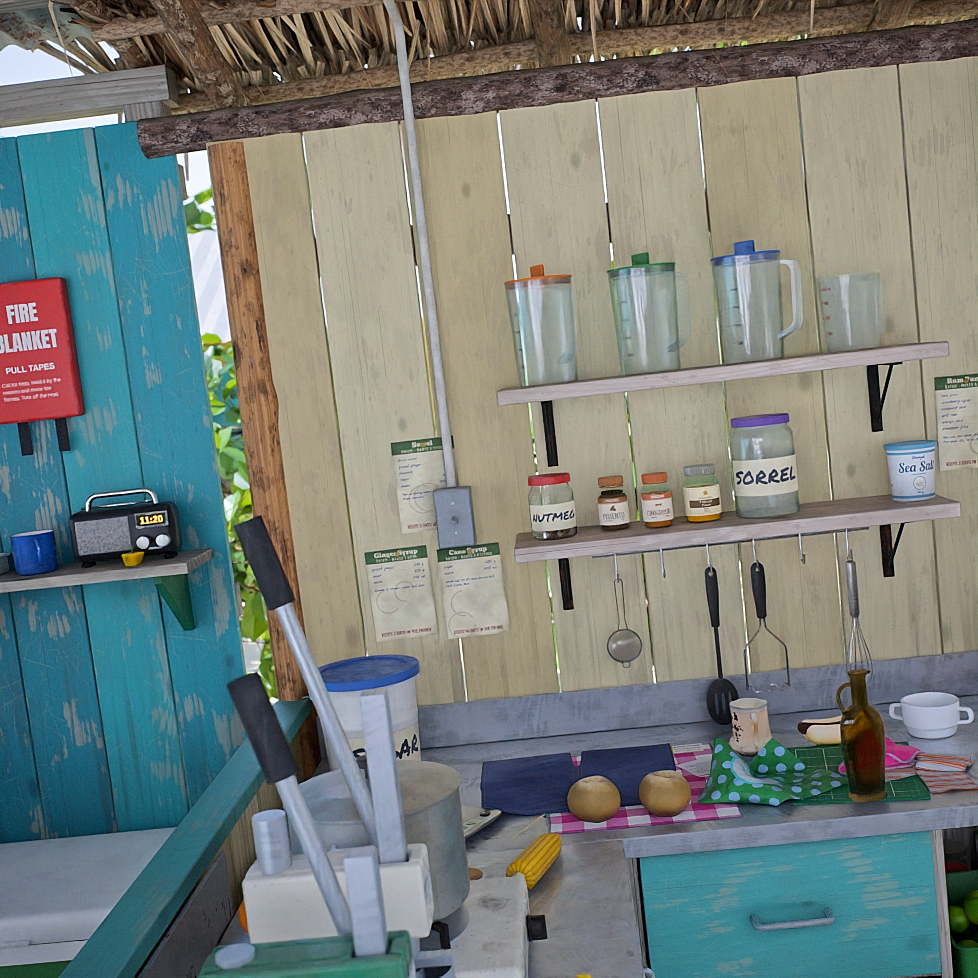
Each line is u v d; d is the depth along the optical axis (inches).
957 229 101.60
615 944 67.75
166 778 111.23
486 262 103.28
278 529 105.48
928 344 93.90
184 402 107.62
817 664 105.78
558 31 99.15
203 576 109.19
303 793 64.67
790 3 106.85
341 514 105.92
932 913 82.91
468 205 102.84
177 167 106.05
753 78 100.68
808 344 102.98
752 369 94.53
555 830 84.99
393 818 50.17
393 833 50.24
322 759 107.09
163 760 111.06
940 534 104.27
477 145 102.31
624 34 106.83
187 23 89.60
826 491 104.20
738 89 101.03
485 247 103.16
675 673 106.28
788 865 82.92
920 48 99.47
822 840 82.65
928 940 83.12
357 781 53.50
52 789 111.75
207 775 111.09
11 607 110.36
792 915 83.27
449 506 103.56
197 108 111.05
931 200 101.43
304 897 49.83
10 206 106.38
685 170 101.83
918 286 102.19
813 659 105.74
